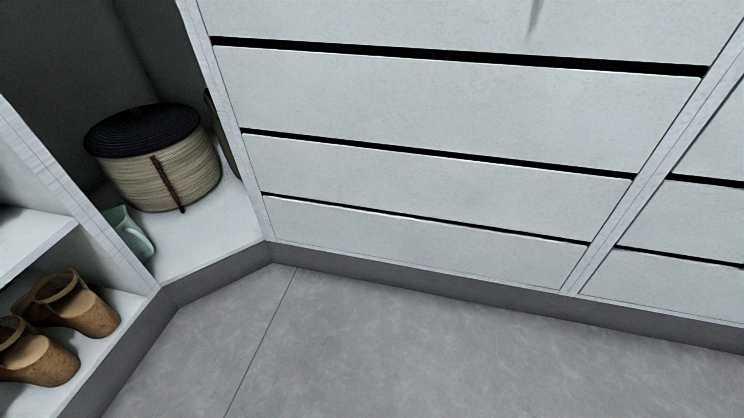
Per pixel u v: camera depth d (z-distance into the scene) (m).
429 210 0.673
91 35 0.968
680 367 0.729
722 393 0.691
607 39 0.408
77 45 0.936
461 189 0.617
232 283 0.911
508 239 0.675
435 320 0.821
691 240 0.573
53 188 0.536
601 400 0.686
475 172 0.585
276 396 0.704
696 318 0.700
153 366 0.755
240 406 0.692
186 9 0.509
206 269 0.835
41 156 0.513
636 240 0.601
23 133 0.487
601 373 0.724
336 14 0.463
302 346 0.781
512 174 0.569
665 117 0.452
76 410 0.629
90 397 0.653
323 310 0.847
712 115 0.441
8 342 0.521
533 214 0.617
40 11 0.843
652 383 0.707
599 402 0.683
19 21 0.806
